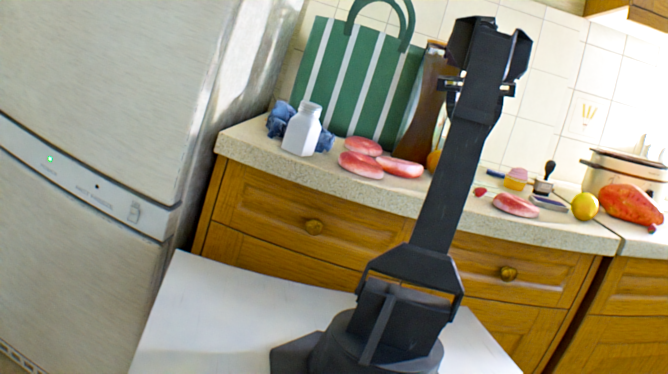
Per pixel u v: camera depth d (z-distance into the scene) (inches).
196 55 29.12
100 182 28.38
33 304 26.86
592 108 50.83
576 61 51.85
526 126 51.20
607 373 25.62
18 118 29.32
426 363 13.18
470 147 17.27
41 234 27.83
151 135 28.53
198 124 29.49
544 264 29.10
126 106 28.92
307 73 45.10
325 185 29.45
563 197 41.37
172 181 28.02
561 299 28.15
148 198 28.22
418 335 14.03
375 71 44.98
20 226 28.00
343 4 54.74
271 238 30.58
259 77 43.18
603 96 50.93
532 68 52.16
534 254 29.04
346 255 30.07
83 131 28.85
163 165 28.19
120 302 26.74
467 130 17.60
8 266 27.49
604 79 51.24
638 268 27.27
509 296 28.62
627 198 34.02
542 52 52.35
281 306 20.13
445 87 33.02
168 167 28.15
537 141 50.81
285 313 19.52
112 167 28.35
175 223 29.40
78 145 28.72
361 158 33.24
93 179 28.44
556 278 28.56
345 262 29.99
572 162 50.02
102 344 26.15
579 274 28.38
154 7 29.78
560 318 27.84
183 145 28.36
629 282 27.25
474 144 17.30
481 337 20.68
